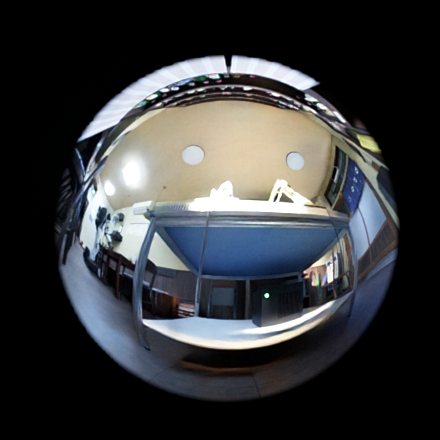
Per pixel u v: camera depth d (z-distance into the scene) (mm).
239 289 1764
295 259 879
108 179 1834
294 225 471
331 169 1550
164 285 1782
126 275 999
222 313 1537
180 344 416
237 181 2507
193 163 2053
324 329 205
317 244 676
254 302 816
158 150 1755
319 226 461
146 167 2048
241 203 464
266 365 114
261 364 144
